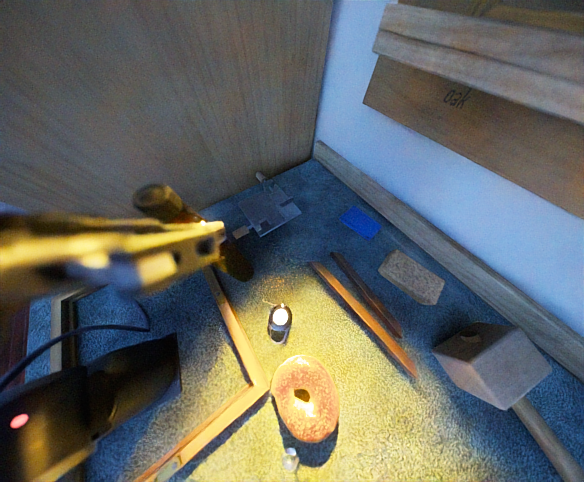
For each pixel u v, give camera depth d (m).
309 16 0.248
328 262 0.317
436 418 0.213
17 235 0.062
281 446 0.199
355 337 0.256
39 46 0.152
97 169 0.240
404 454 0.197
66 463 0.110
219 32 0.209
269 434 0.204
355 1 0.246
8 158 0.188
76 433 0.123
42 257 0.052
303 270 0.308
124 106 0.209
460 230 0.291
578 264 0.203
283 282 0.297
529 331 0.252
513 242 0.241
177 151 0.283
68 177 0.229
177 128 0.258
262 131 0.347
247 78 0.262
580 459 0.197
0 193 0.204
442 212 0.300
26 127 0.180
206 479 0.186
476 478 0.189
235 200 0.391
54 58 0.160
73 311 0.264
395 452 0.198
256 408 0.215
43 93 0.170
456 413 0.215
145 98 0.215
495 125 0.190
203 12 0.190
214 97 0.256
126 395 0.163
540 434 0.186
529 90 0.127
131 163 0.258
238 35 0.220
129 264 0.055
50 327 0.258
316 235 0.346
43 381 0.124
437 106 0.222
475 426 0.210
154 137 0.250
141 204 0.112
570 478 0.174
